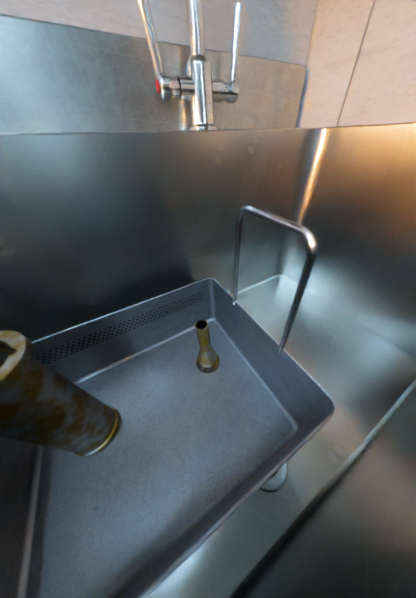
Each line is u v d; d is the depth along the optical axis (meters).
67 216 0.246
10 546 0.195
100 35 0.237
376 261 0.363
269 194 0.399
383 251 0.348
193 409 0.307
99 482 0.244
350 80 0.351
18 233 0.231
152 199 0.287
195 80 0.277
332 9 0.334
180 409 0.307
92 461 0.260
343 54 0.344
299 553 0.171
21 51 0.216
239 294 0.532
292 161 0.381
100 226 0.272
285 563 0.174
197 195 0.320
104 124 0.283
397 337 0.381
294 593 0.136
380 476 0.180
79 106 0.261
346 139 0.334
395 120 0.319
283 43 0.355
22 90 0.231
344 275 0.429
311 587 0.129
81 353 0.320
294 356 0.379
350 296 0.435
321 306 0.486
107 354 0.351
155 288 0.385
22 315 0.286
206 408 0.307
